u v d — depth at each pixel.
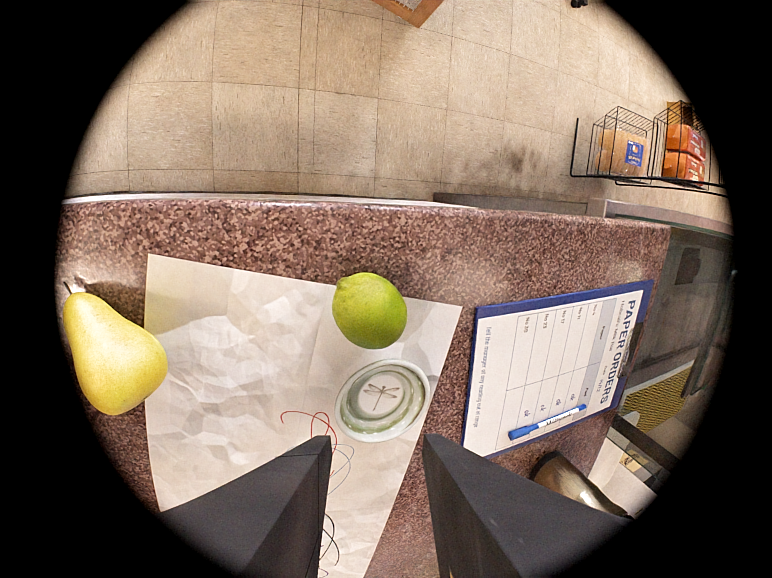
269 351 0.255
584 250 0.346
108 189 0.897
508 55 1.225
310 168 1.108
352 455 0.317
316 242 0.243
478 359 0.330
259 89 0.977
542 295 0.343
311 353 0.268
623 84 1.475
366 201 0.816
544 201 0.679
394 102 1.137
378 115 1.132
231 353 0.244
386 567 0.409
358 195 1.193
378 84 1.099
